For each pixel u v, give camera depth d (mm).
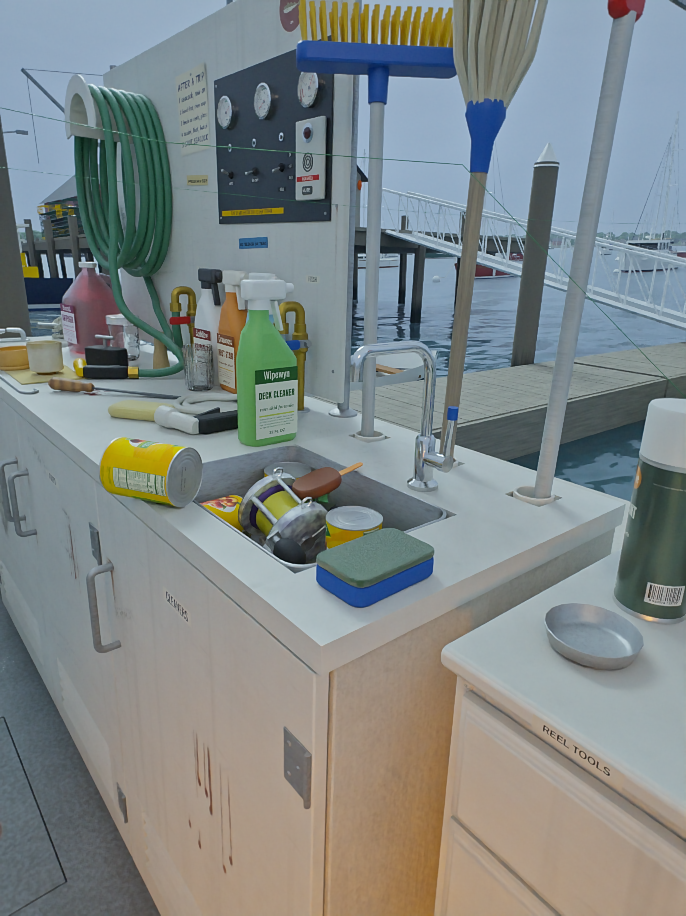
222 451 976
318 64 909
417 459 833
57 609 1318
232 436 1056
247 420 989
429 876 739
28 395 1296
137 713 969
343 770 573
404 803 659
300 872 607
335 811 582
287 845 619
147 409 1128
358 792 598
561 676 490
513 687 475
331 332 1165
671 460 524
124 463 742
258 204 1272
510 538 704
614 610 585
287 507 842
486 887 524
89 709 1241
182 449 741
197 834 838
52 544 1242
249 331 955
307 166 1108
